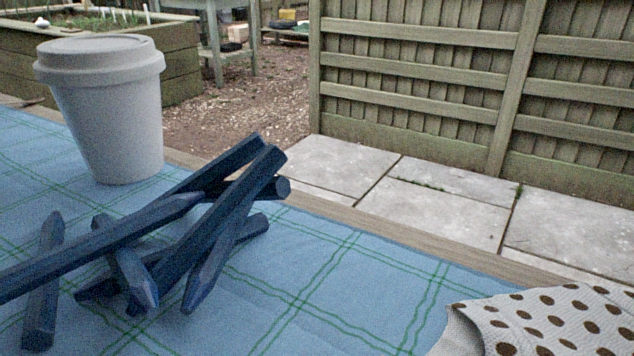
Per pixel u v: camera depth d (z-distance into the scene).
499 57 1.954
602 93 1.766
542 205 1.924
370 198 1.978
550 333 0.195
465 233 1.726
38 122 0.459
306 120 2.949
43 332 0.187
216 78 3.608
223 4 3.421
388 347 0.194
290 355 0.189
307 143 2.565
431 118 2.267
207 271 0.207
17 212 0.295
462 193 2.021
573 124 1.879
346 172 2.220
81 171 0.352
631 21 1.645
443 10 2.003
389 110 2.380
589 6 1.693
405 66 2.188
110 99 0.288
